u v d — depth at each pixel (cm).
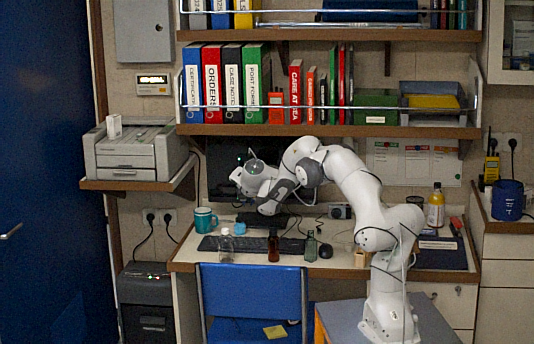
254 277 260.8
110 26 317.0
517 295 274.5
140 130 310.1
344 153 226.0
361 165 223.8
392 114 276.9
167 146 288.9
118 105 328.1
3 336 247.2
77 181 312.3
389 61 290.1
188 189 322.1
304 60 308.4
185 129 288.1
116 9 306.8
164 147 287.7
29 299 267.8
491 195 288.0
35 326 272.6
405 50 300.2
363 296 338.5
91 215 328.9
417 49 299.3
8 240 251.4
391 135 275.7
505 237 268.0
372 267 221.3
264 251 285.3
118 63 321.8
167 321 332.4
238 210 332.1
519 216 269.3
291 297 261.9
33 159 270.1
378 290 220.7
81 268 317.9
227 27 282.5
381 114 277.6
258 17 295.5
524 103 298.8
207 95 285.1
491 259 271.7
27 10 260.0
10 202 252.7
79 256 315.6
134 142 292.1
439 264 267.5
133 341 339.1
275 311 265.6
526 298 274.2
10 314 252.6
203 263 262.7
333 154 227.3
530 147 304.2
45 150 280.2
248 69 279.2
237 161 310.2
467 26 292.9
